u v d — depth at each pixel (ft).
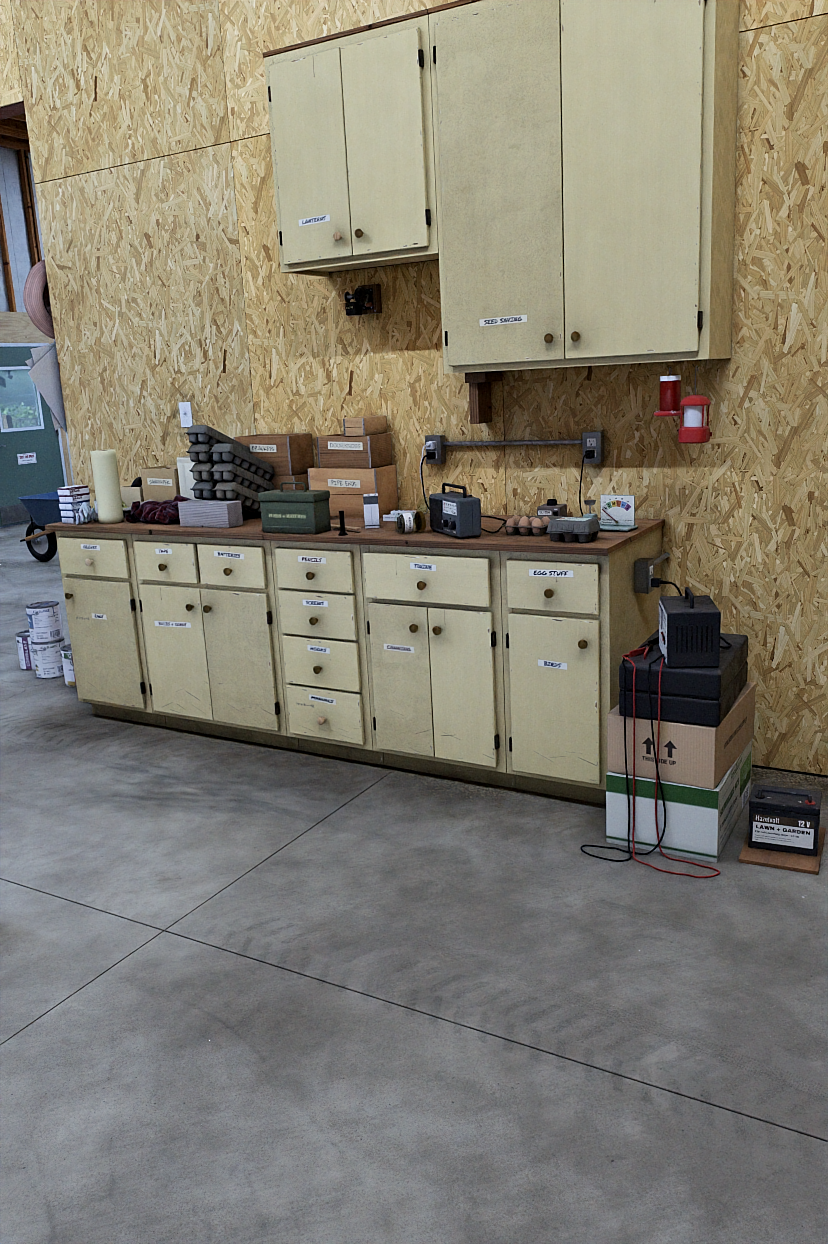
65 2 14.351
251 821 11.054
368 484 12.930
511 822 10.690
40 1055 7.303
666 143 9.696
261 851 10.327
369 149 11.306
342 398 13.514
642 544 11.041
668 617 9.300
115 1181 6.096
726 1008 7.424
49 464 39.556
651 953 8.170
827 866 9.416
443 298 11.337
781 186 10.226
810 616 11.062
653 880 9.328
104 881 9.866
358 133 11.329
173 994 7.957
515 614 10.714
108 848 10.580
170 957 8.479
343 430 13.625
